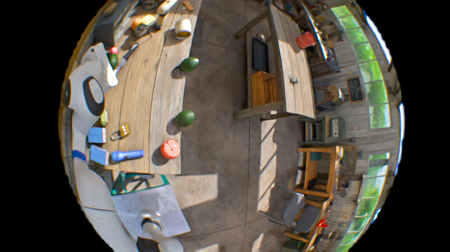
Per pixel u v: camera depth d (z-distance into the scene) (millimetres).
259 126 2116
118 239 101
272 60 2452
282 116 1792
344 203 1844
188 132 1576
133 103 560
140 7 539
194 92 1650
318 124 2779
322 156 2606
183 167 1503
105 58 312
